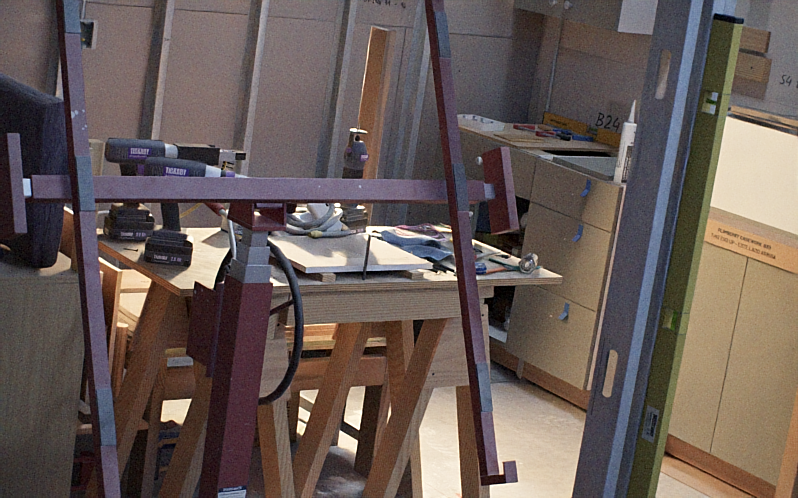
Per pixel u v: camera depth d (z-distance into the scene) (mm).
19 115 3762
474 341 3476
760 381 5383
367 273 4346
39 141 3678
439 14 3568
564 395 6317
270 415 4278
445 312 4438
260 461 5237
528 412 6133
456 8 6924
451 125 3540
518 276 4563
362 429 5236
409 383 4574
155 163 4084
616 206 5947
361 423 5240
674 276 3325
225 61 6478
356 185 3403
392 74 6956
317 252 4342
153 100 6319
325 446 4825
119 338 4728
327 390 4838
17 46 5963
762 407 5377
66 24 3042
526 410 6153
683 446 5793
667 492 5493
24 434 3780
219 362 3414
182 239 4130
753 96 6260
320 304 4192
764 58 6166
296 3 6597
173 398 4712
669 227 3329
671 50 3234
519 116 7273
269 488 4394
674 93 3230
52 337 3759
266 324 3394
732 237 5428
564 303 6169
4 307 3670
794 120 5578
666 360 3346
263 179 3274
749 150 5509
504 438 5802
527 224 6330
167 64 6335
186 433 4193
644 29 6461
